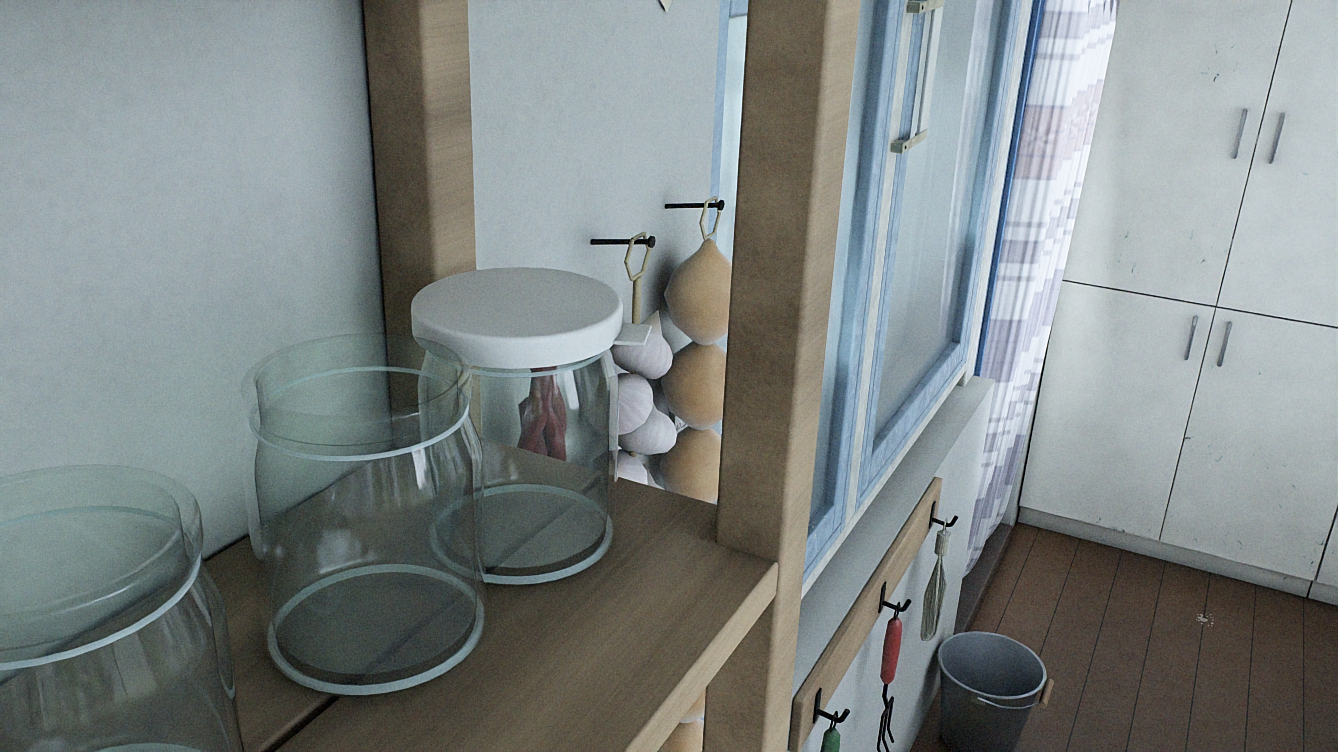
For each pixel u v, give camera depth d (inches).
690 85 33.99
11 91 15.56
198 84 18.25
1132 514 130.07
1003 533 131.77
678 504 22.77
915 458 85.67
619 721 16.90
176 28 17.66
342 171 21.58
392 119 21.53
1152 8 111.68
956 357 92.01
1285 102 109.31
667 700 17.40
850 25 17.93
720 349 35.24
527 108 26.62
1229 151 112.90
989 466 107.53
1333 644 118.66
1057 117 93.33
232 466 20.68
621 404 30.62
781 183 18.38
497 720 16.83
